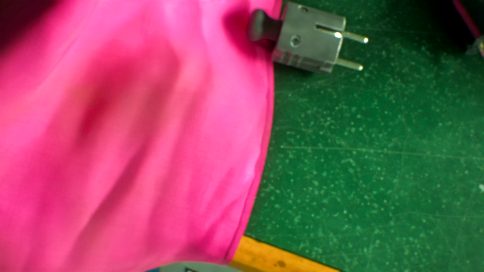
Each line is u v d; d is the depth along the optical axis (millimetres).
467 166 480
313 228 456
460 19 484
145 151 438
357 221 461
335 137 475
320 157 470
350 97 485
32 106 434
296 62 468
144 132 437
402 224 464
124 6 442
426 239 462
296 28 454
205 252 447
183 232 443
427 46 502
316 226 457
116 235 450
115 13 440
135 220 445
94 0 364
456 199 473
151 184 441
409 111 487
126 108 437
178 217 442
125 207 443
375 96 487
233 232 444
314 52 457
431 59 500
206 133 438
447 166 478
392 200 467
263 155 452
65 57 432
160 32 446
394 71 494
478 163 482
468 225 468
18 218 440
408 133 482
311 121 477
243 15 484
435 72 497
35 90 412
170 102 433
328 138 474
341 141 475
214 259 451
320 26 458
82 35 433
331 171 468
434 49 502
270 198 459
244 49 475
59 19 362
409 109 487
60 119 445
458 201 472
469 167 480
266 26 464
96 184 442
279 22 467
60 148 443
